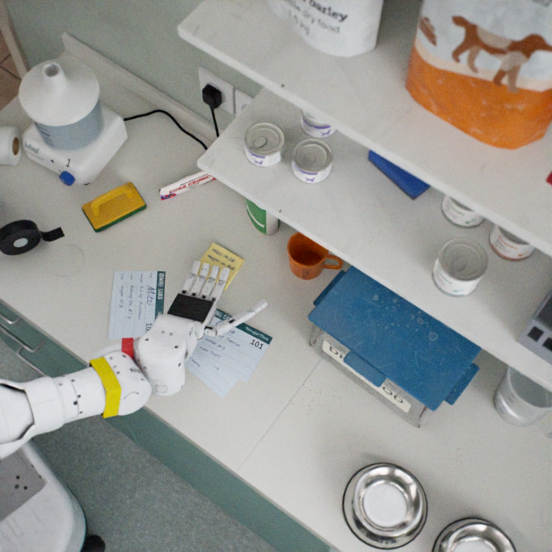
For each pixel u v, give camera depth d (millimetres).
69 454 2435
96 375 1382
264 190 1340
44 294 1665
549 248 953
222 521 2357
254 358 1606
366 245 1299
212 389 1581
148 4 1581
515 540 1469
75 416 1355
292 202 1331
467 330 1239
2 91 2991
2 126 1753
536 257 1292
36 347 1882
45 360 2154
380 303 1497
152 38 1670
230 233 1727
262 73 1051
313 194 1337
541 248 962
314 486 1507
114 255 1703
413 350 1459
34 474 2192
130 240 1718
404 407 1504
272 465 1522
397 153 1002
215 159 1364
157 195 1765
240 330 1631
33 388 1315
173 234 1725
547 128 995
